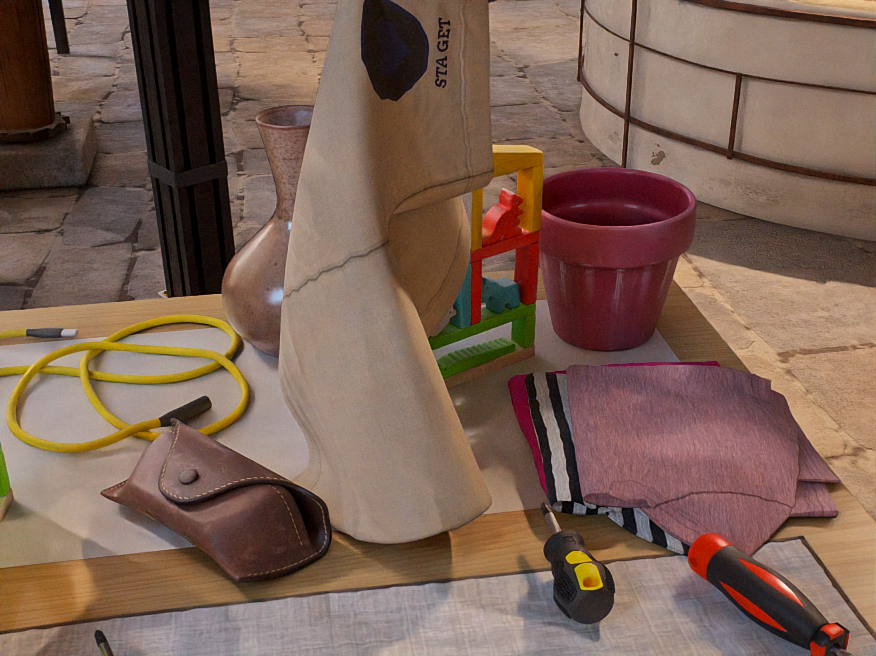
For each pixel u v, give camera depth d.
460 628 0.661
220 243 1.236
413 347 0.669
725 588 0.670
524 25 5.263
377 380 0.667
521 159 0.857
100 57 4.815
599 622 0.665
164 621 0.670
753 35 2.937
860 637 0.651
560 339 0.980
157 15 1.084
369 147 0.640
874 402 2.248
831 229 3.001
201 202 1.191
